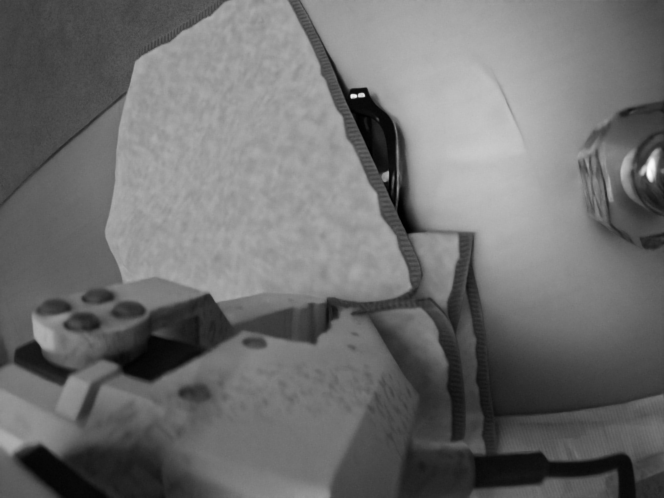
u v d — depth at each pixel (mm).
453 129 152
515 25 140
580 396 145
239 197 160
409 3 152
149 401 58
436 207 157
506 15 141
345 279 144
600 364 142
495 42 143
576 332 144
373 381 70
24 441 56
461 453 72
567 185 141
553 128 140
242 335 84
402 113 158
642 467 132
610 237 137
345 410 61
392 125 147
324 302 140
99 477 51
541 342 149
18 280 247
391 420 65
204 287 159
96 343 69
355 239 143
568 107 138
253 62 174
